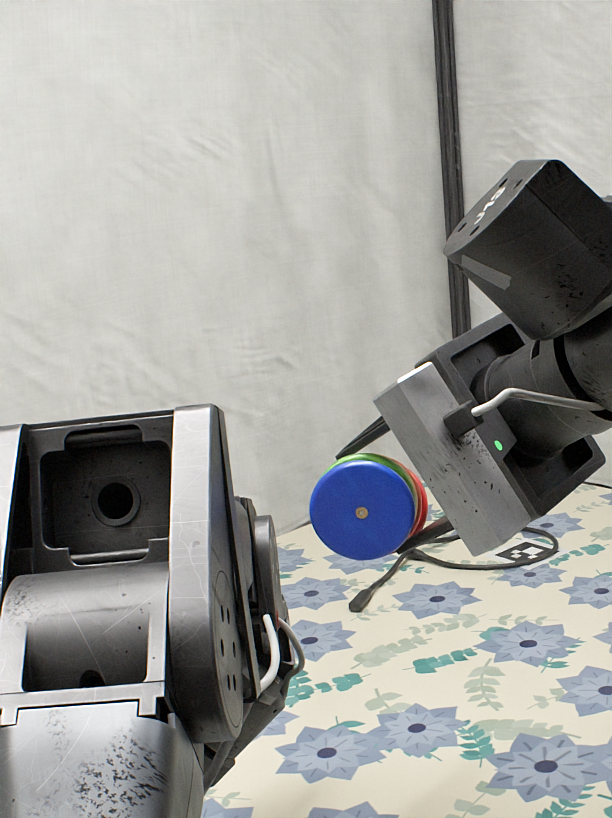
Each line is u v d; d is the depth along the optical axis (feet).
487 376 1.801
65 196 3.256
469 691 2.938
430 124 4.509
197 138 3.620
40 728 0.974
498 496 1.640
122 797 0.940
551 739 2.674
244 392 3.977
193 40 3.513
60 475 1.269
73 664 1.043
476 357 1.866
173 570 1.100
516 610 3.436
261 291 3.953
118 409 3.578
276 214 3.967
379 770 2.572
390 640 3.271
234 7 3.595
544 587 3.602
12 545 1.231
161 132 3.509
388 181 4.366
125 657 1.051
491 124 4.458
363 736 2.731
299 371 4.208
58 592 1.082
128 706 0.997
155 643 1.046
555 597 3.518
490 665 3.081
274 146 3.897
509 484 1.662
